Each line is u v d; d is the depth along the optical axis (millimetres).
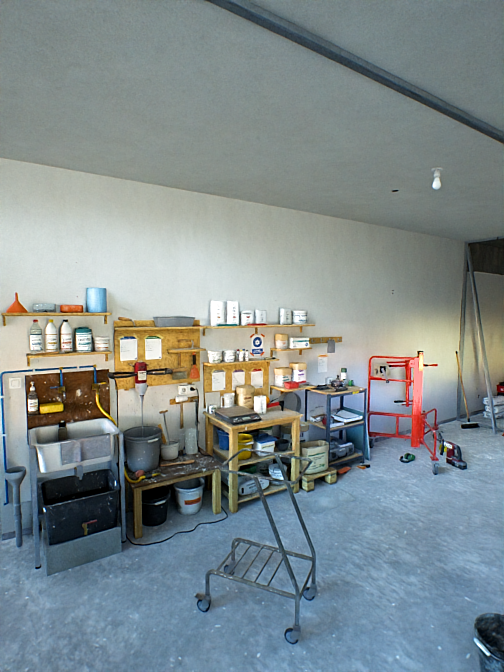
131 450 3184
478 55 1633
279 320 4259
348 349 4869
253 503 3593
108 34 1526
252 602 2370
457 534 3100
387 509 3494
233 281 3916
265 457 3581
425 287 5647
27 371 2969
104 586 2493
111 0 1353
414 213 4378
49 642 2060
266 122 2261
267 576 2605
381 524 3248
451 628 2172
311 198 3823
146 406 3516
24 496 3029
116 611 2286
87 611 2282
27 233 2924
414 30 1492
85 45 1591
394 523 3263
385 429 5369
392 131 2359
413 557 2810
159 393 3574
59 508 2591
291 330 4358
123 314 3352
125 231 3314
